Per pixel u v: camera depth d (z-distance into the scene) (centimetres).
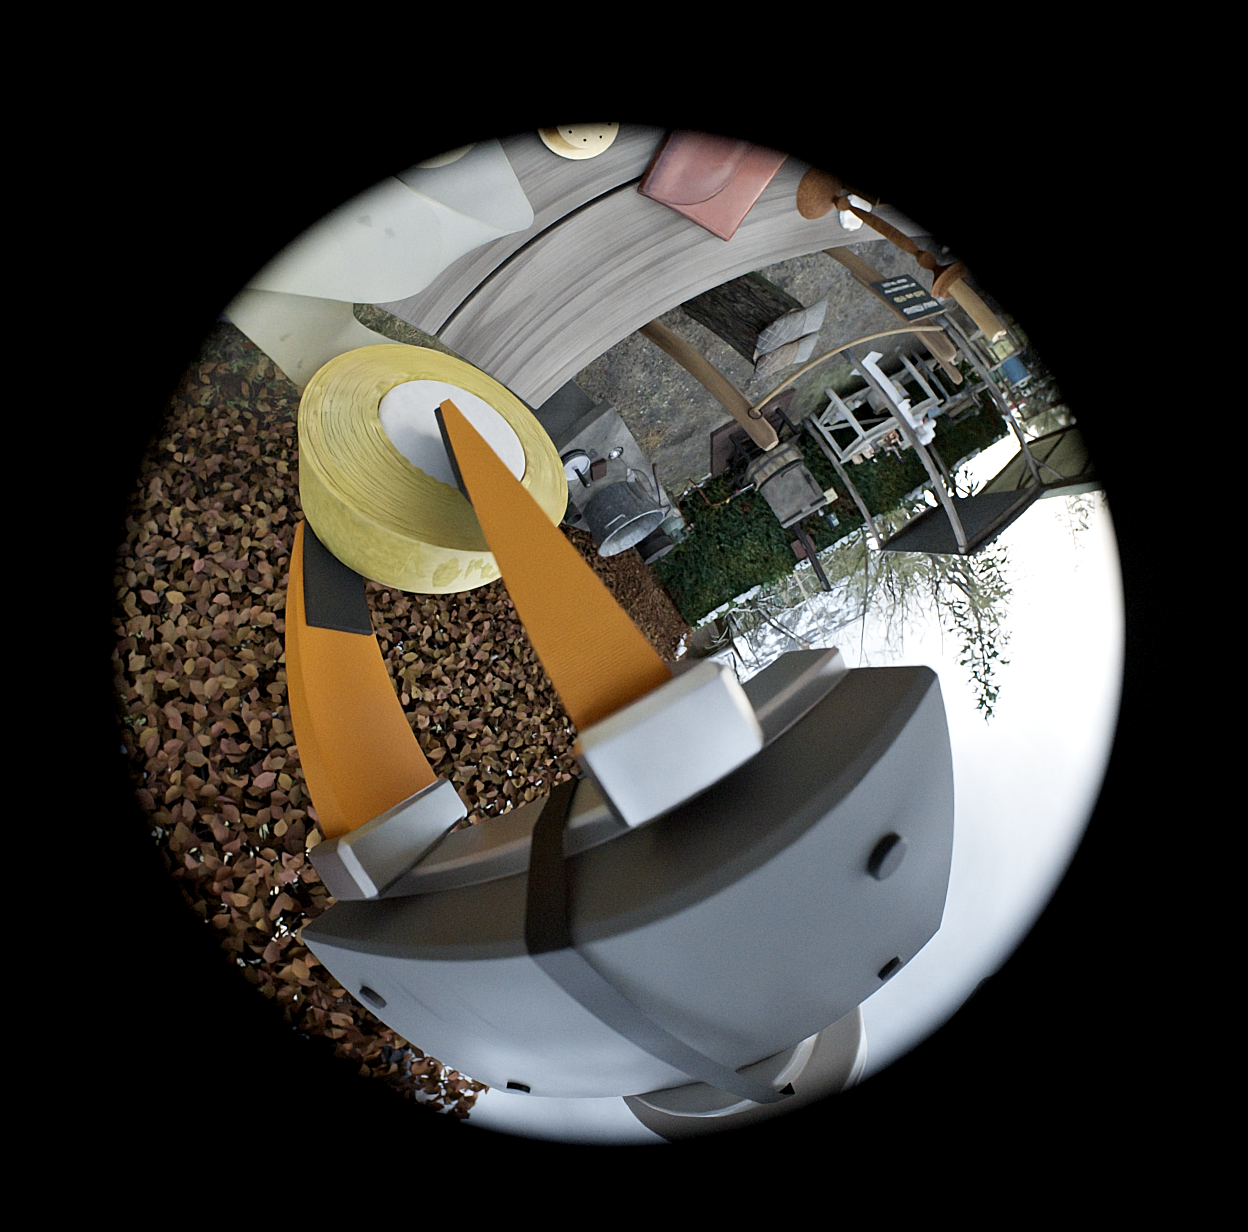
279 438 28.4
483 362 12.0
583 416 64.7
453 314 7.7
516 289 7.6
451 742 48.4
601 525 110.1
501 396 6.8
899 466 191.1
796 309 36.2
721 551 320.1
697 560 333.0
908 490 197.0
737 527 302.8
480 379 6.1
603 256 6.8
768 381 132.1
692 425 164.7
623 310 11.9
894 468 196.0
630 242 6.0
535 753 68.9
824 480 254.8
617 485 106.9
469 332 9.1
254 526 22.9
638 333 71.6
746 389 137.0
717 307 49.7
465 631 66.8
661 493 145.6
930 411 108.2
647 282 9.6
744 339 54.8
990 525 77.5
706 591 334.7
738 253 6.8
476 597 75.9
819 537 268.7
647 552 183.8
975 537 89.1
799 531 245.7
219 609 16.9
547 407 70.4
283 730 21.6
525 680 82.5
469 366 5.7
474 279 5.8
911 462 180.6
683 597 351.3
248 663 19.6
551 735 77.0
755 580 313.9
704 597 340.7
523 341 11.8
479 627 72.7
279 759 18.6
